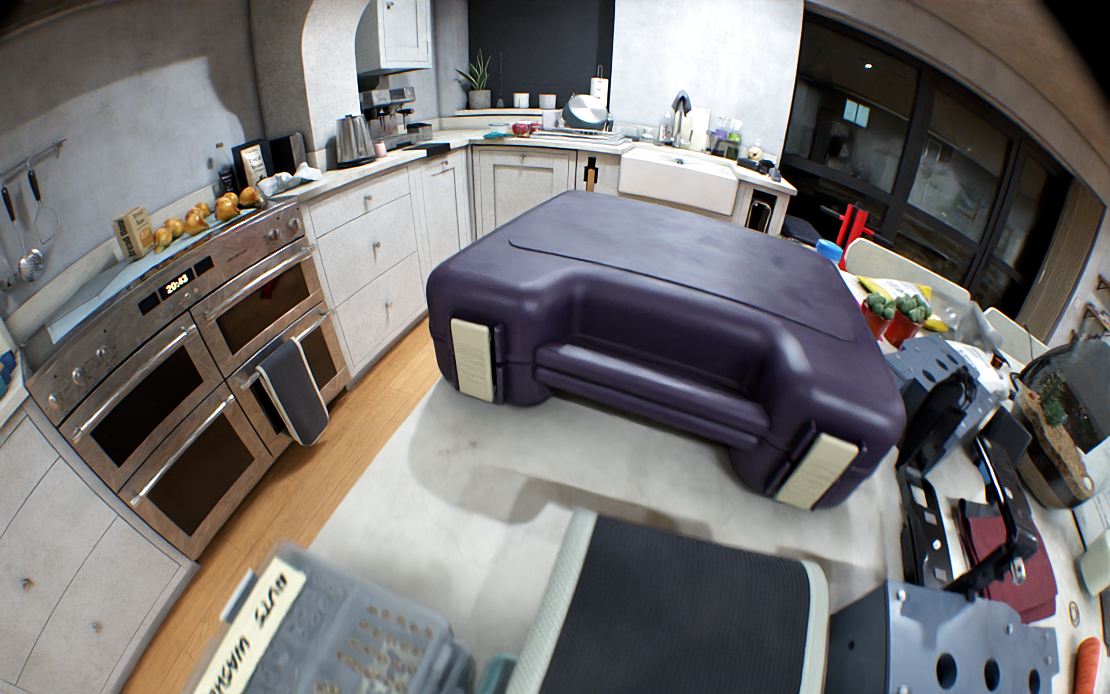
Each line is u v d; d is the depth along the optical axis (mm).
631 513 249
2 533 293
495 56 2011
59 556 463
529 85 2112
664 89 1747
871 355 207
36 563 385
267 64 978
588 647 119
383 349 1860
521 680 111
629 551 141
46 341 490
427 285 273
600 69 1890
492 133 1798
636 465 278
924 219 1583
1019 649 76
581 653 117
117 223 685
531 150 1768
